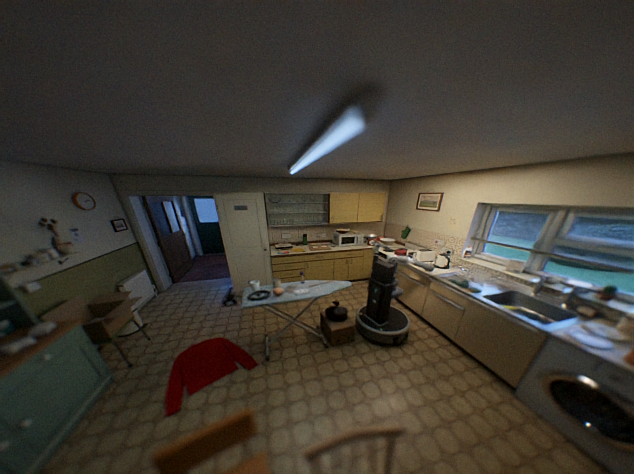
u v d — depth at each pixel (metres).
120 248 2.569
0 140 1.002
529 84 0.495
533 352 1.404
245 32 0.336
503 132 0.875
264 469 0.889
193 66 0.425
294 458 1.204
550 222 1.774
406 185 3.259
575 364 1.224
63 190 1.922
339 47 0.370
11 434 1.040
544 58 0.400
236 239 2.752
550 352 1.331
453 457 1.209
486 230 2.298
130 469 1.156
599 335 1.260
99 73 0.450
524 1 0.282
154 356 1.965
